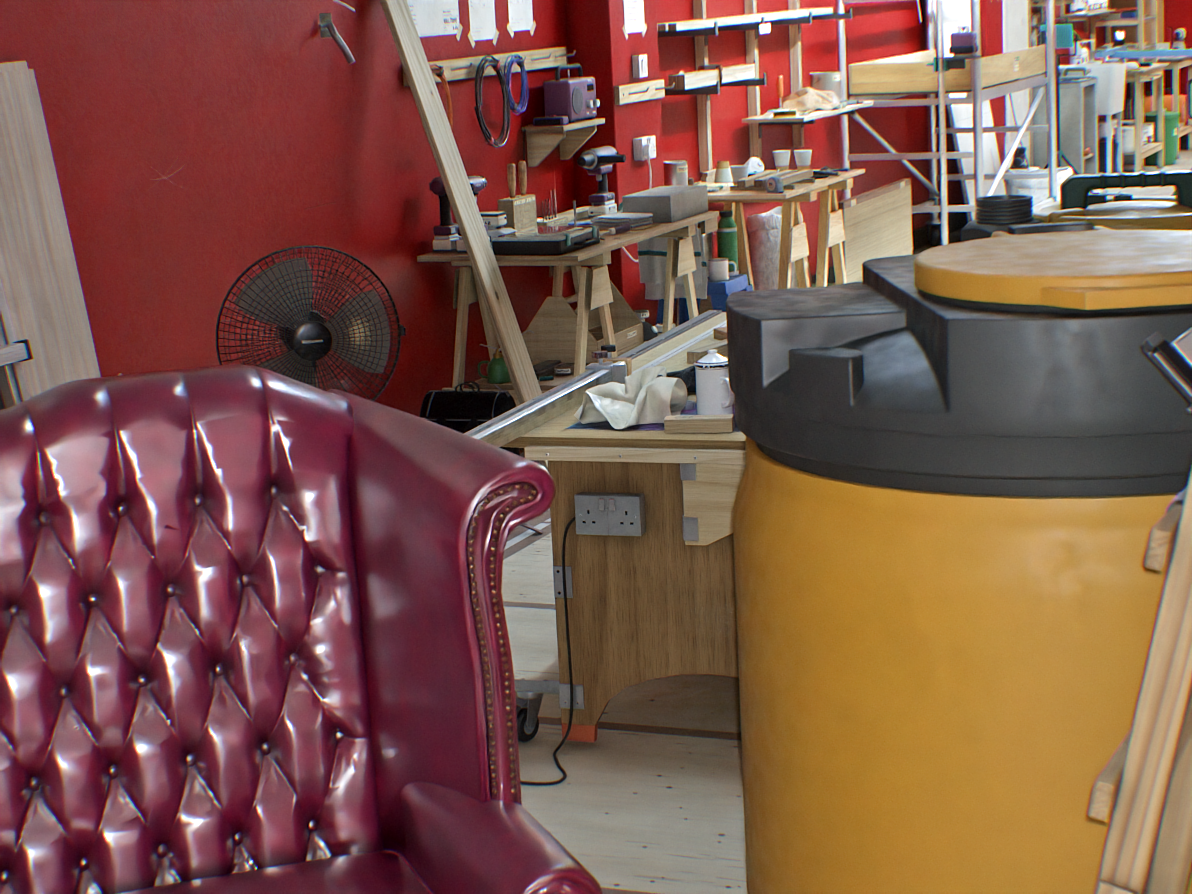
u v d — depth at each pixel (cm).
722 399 495.6
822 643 314.9
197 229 672.9
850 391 303.6
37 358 585.5
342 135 748.8
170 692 319.8
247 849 324.9
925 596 301.8
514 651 593.0
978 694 301.0
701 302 998.7
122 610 317.8
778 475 322.5
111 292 634.8
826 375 306.2
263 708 324.0
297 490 326.5
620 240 810.7
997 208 364.1
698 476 492.9
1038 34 1657.9
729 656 501.2
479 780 302.2
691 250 878.7
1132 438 291.0
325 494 327.3
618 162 876.9
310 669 327.3
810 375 308.7
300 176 725.4
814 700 318.1
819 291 342.2
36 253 589.7
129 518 320.5
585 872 280.3
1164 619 238.5
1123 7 1879.0
